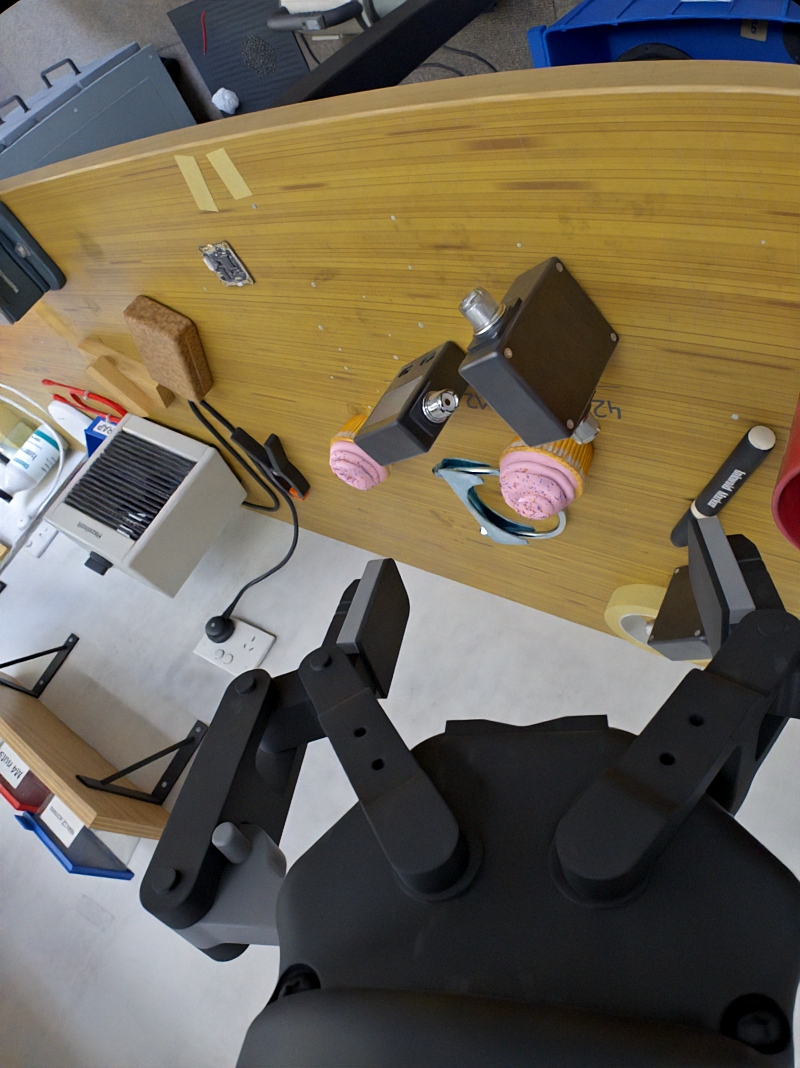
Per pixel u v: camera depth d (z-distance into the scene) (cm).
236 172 33.1
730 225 22.5
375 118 26.1
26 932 69.9
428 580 79.0
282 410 58.4
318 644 79.2
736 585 12.0
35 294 55.1
